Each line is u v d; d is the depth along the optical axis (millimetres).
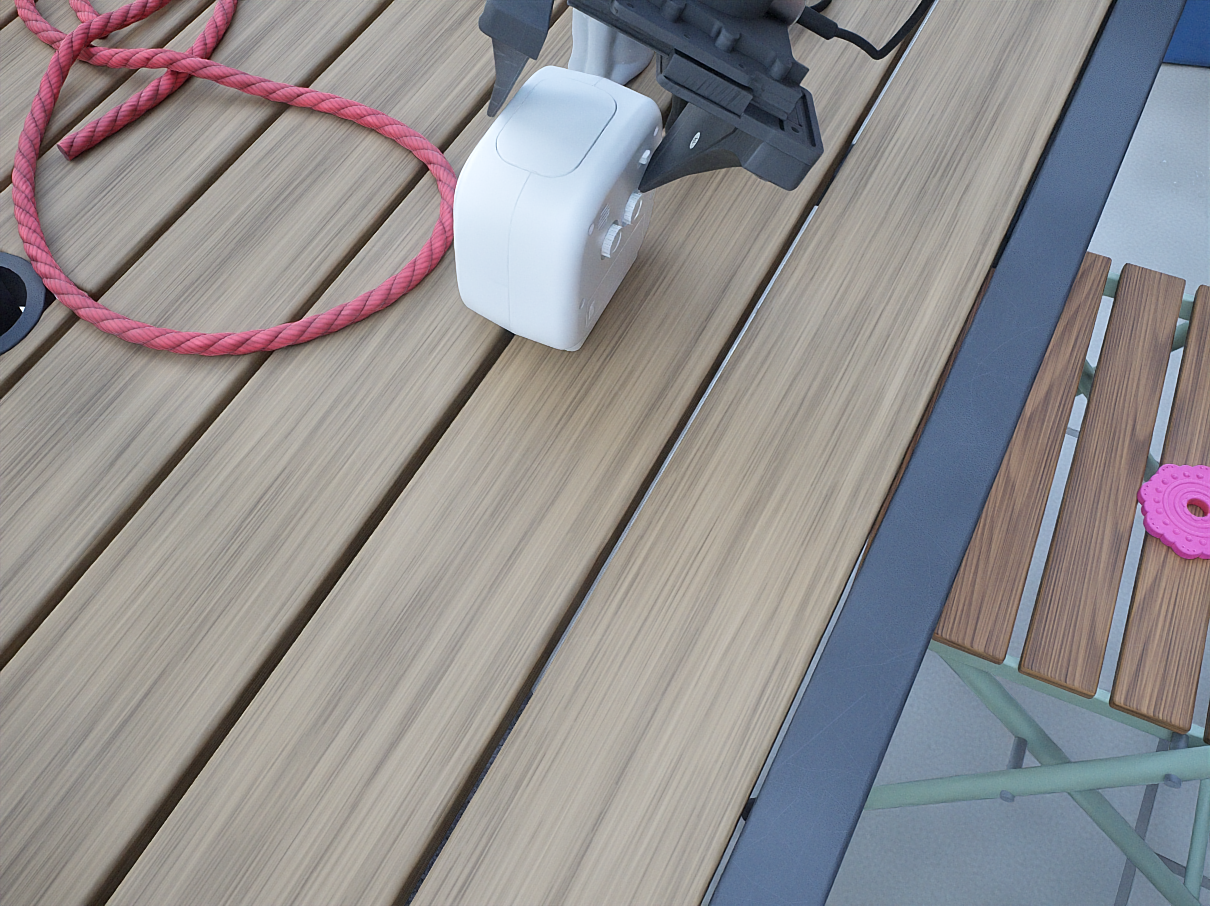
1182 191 1587
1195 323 881
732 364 512
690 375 509
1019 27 636
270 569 459
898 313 526
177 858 399
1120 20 637
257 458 488
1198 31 1665
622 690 430
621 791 409
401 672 435
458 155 587
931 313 526
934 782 895
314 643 442
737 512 470
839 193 568
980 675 813
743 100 366
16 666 438
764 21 386
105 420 500
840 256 546
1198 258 1519
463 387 510
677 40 353
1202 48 1687
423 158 576
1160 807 1131
